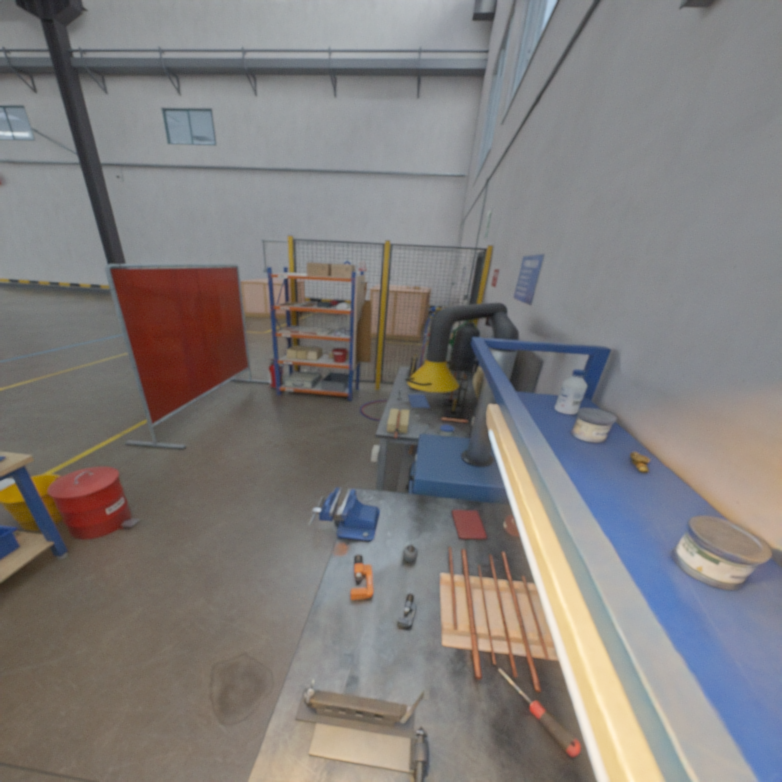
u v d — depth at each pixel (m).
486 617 0.929
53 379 4.337
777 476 0.547
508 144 3.457
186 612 1.619
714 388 0.686
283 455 2.944
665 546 0.512
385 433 1.996
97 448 2.900
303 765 0.660
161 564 1.860
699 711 0.178
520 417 0.521
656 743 0.176
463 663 0.844
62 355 5.303
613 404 1.034
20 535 1.825
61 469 2.604
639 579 0.453
